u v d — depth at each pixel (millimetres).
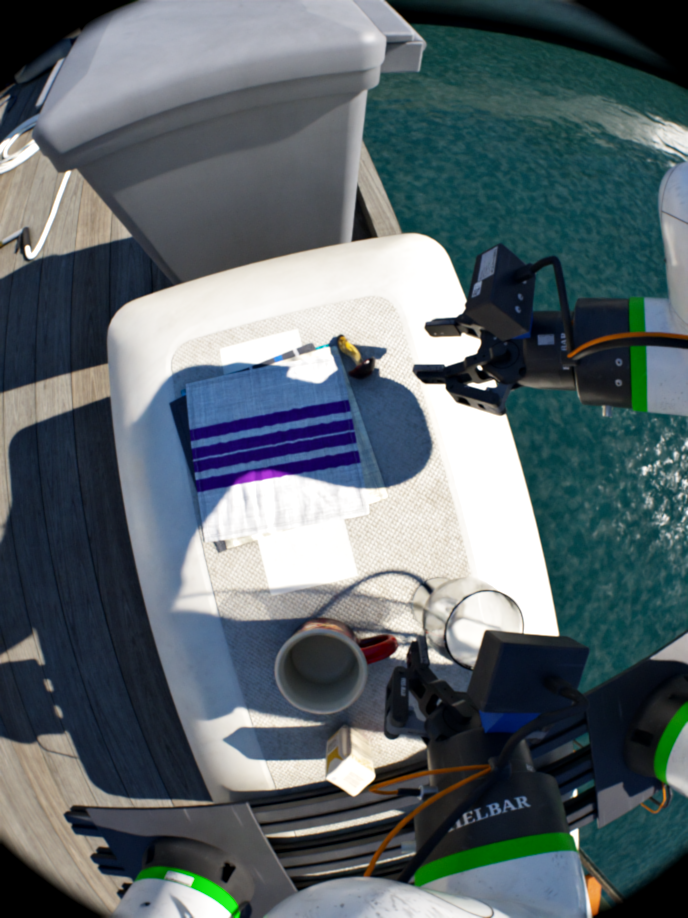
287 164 614
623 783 436
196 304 580
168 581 526
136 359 568
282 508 530
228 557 525
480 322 358
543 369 389
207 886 339
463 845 187
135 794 1005
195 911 283
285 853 435
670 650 468
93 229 1283
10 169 1354
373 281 585
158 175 546
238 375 553
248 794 481
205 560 524
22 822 937
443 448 551
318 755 488
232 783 486
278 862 416
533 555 573
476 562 531
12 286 1249
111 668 1072
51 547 1118
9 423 1171
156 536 535
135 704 1058
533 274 330
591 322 342
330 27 368
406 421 554
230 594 518
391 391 559
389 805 441
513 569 537
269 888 406
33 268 1260
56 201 1291
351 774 392
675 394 311
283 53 377
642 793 431
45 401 1184
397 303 579
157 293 630
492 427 585
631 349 320
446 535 534
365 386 559
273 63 386
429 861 192
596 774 440
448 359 575
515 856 166
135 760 1027
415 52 436
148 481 545
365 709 500
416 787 446
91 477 1153
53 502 1139
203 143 513
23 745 1005
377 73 447
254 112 481
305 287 583
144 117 408
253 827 426
